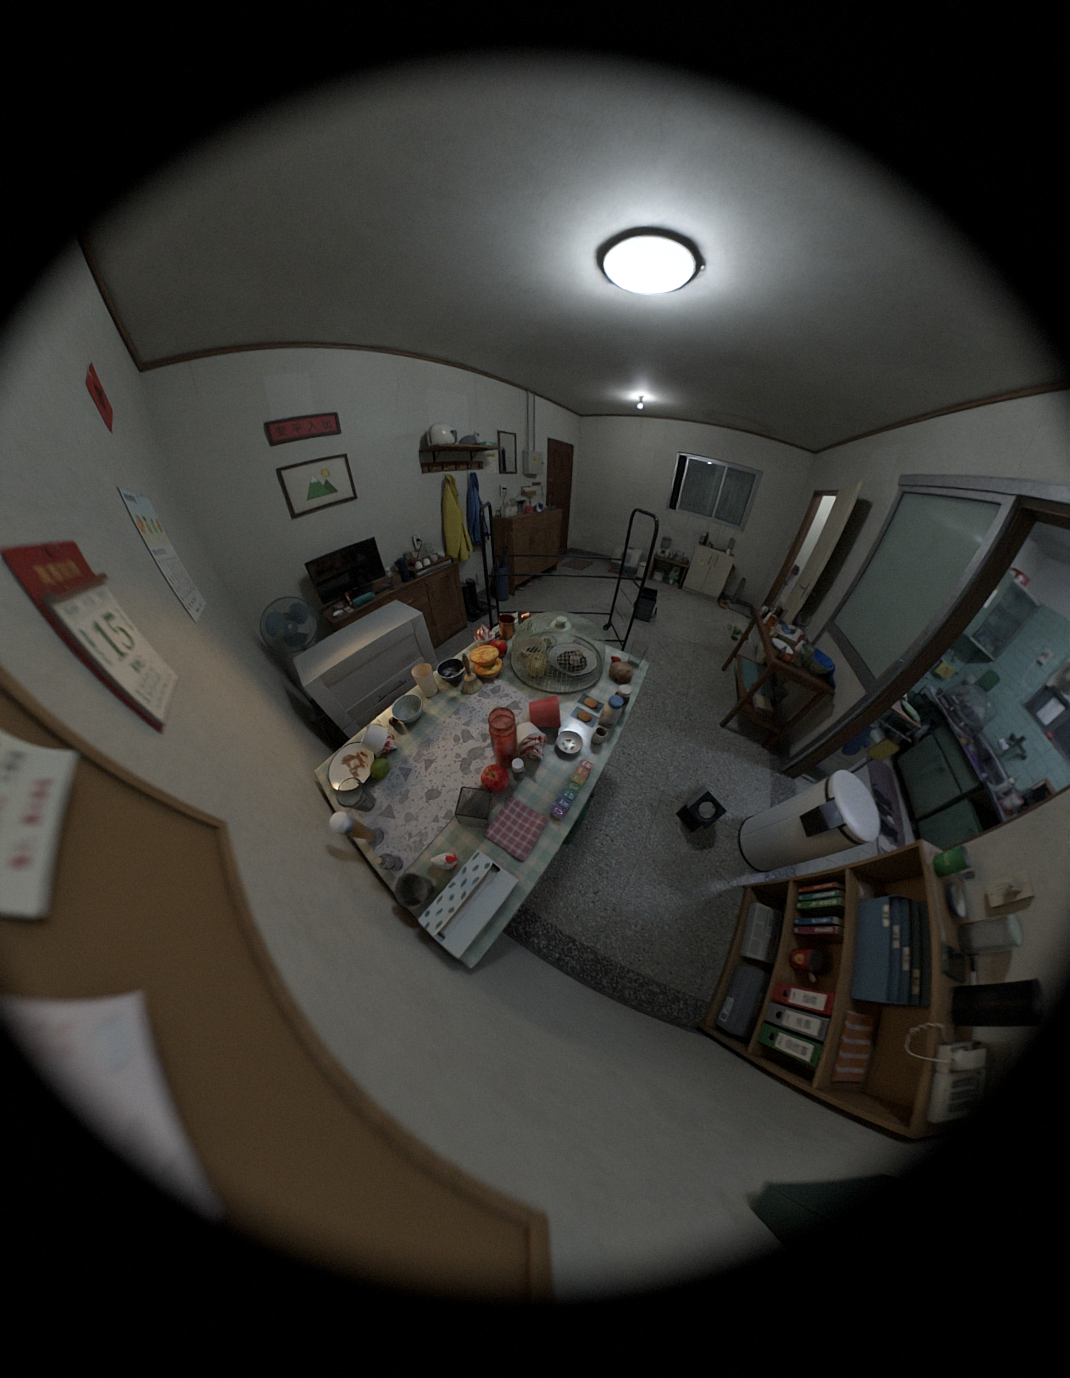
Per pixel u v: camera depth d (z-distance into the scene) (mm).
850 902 257
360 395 935
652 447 2622
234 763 289
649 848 1050
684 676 1991
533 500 3019
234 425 501
